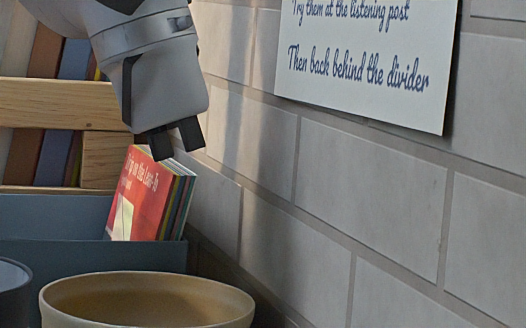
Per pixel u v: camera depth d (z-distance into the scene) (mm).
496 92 626
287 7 932
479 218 640
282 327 930
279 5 957
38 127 1186
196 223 1174
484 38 640
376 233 767
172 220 1025
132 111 898
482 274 635
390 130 751
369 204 778
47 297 927
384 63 754
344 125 822
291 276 914
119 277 990
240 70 1051
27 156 1206
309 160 884
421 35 705
